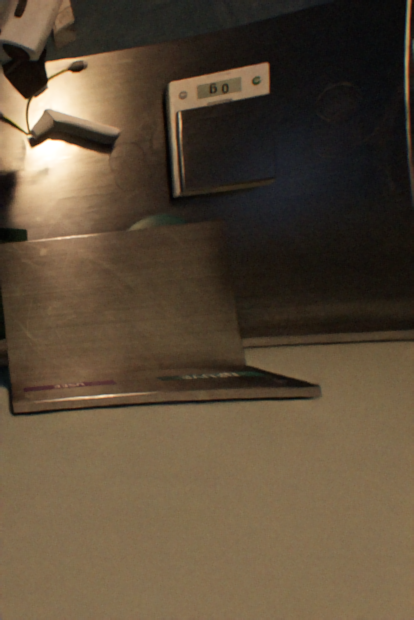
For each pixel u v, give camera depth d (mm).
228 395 321
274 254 625
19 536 171
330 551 161
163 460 228
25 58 356
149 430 272
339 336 540
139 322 401
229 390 321
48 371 400
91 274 404
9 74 412
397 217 626
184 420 287
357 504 190
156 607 135
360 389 348
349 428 269
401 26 637
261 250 625
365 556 160
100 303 403
